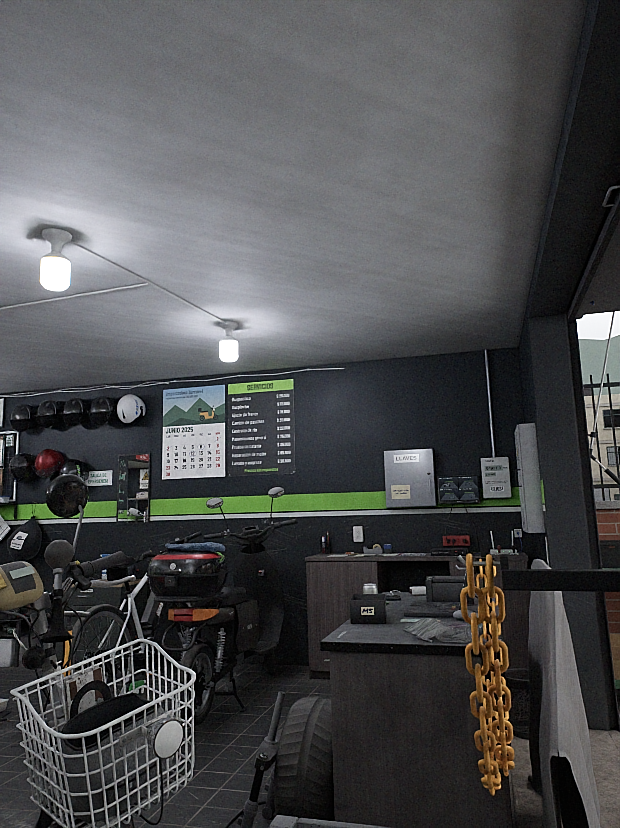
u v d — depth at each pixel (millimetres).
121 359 4973
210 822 2474
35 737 1267
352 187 2451
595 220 2570
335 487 5122
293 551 5133
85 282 3357
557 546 3595
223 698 4133
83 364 5103
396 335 4496
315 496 5155
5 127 2039
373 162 2283
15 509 5894
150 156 2212
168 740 1205
